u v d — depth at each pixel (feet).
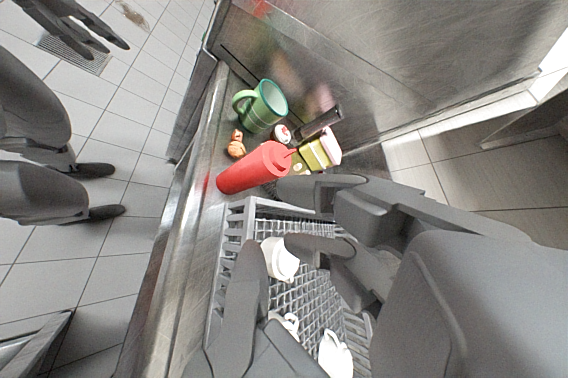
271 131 1.463
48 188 0.826
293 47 1.076
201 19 4.647
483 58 1.133
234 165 0.740
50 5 0.815
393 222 0.189
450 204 1.547
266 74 1.265
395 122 1.815
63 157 1.612
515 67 1.194
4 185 0.672
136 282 2.330
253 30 0.985
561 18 0.917
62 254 1.911
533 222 1.195
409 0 0.851
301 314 1.147
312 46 1.059
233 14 0.913
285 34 0.995
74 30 0.984
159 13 3.661
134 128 2.764
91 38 1.069
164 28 3.666
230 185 0.790
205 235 0.785
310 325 1.171
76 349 1.830
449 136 1.683
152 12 3.536
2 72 0.761
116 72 2.761
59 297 1.827
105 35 1.028
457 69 1.212
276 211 1.059
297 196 0.288
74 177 2.124
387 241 0.200
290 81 1.323
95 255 2.100
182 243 0.645
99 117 2.455
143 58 3.156
